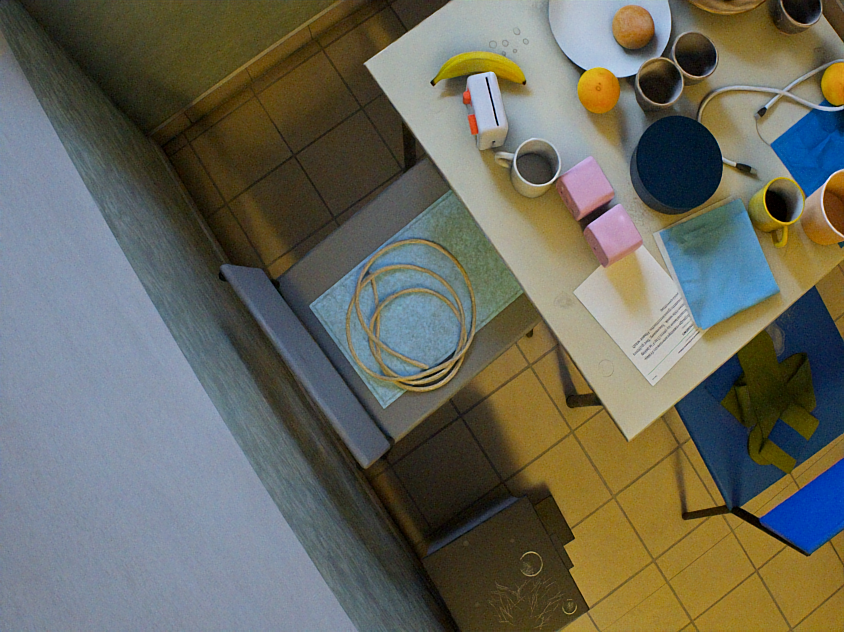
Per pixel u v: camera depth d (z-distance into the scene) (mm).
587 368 1691
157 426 863
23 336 650
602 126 1727
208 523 829
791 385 1969
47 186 987
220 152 2477
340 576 1281
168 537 699
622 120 1728
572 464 2412
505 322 1987
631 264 1705
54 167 1077
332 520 1523
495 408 2424
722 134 1726
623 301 1699
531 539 1984
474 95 1623
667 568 2390
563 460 2413
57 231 921
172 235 1744
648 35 1697
